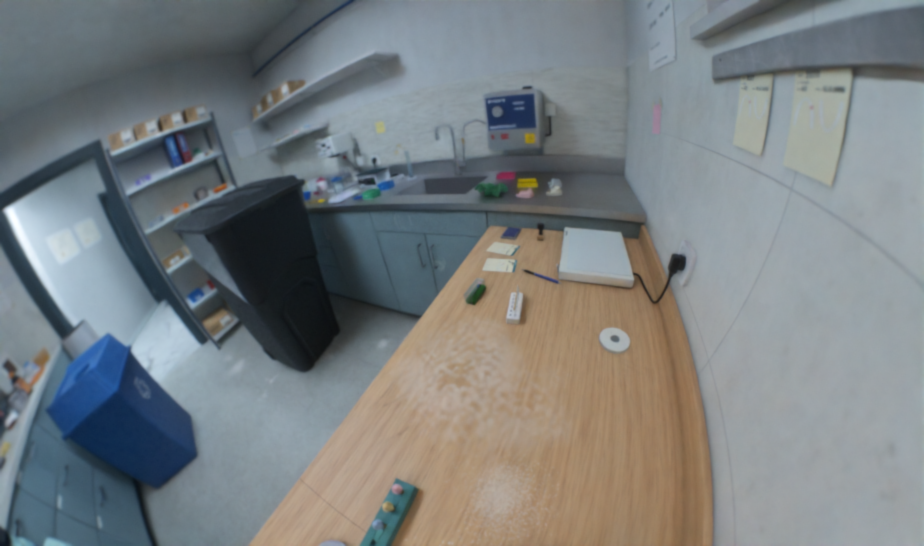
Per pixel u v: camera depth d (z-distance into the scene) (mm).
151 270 1387
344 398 1351
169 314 2477
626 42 860
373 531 259
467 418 429
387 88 1537
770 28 103
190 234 908
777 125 151
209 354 1748
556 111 1231
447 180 1616
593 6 818
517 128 1164
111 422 536
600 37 903
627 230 872
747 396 191
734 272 272
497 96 1110
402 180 1755
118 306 1867
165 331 2134
